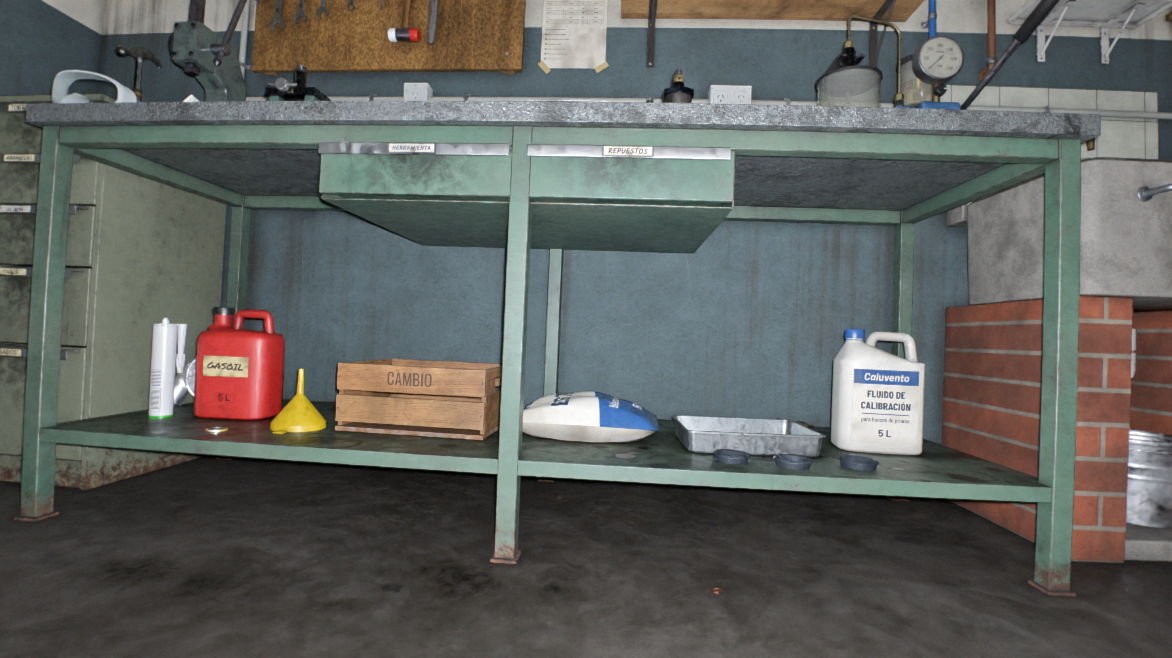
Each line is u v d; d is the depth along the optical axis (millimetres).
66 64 1727
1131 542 1132
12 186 1355
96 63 1830
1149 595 965
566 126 1053
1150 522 1222
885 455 1219
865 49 1662
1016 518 1288
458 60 1710
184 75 1814
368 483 1517
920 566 1083
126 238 1414
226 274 1786
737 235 1675
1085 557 1120
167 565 945
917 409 1225
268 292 1774
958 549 1181
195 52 1363
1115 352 1126
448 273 1734
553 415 1251
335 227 1764
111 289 1377
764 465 1079
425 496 1423
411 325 1739
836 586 982
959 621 863
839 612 886
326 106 1062
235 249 1710
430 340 1733
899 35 1292
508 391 1044
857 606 908
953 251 1630
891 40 1657
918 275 1635
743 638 799
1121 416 1122
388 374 1242
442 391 1228
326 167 1082
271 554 1018
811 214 1593
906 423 1225
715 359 1671
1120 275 1105
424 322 1736
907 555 1139
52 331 1133
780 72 1678
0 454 1356
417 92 1706
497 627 804
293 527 1160
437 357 1730
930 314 1630
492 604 872
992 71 1146
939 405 1622
